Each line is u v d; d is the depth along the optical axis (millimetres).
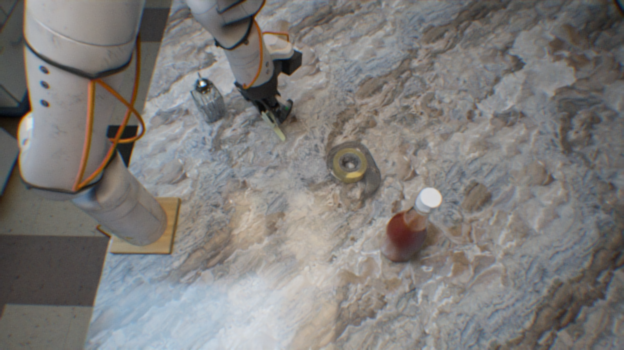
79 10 295
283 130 863
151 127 866
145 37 2267
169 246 721
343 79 934
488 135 860
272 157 830
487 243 742
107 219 592
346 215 768
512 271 716
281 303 688
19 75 1782
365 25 1023
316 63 958
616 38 1010
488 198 787
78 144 415
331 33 1009
